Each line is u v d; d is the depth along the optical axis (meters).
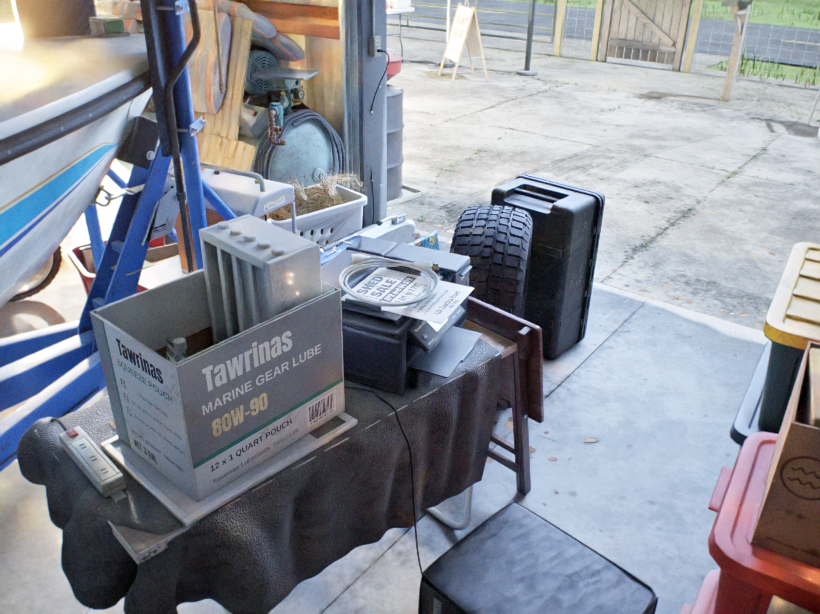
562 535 2.001
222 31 3.671
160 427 1.422
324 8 4.330
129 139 2.243
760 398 2.379
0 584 2.066
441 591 1.827
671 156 6.178
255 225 1.586
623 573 1.892
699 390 3.021
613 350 3.299
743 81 9.485
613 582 1.863
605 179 5.564
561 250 2.958
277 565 1.550
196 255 2.211
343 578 2.118
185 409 1.331
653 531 2.304
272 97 4.210
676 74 9.823
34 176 1.649
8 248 1.666
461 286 1.883
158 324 1.570
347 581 2.109
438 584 1.850
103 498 1.455
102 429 1.654
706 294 3.826
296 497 1.593
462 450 1.993
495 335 2.082
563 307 3.090
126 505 1.439
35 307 3.567
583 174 5.666
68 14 2.222
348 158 4.354
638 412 2.877
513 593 1.823
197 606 2.019
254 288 1.493
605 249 4.341
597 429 2.775
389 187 4.921
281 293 1.468
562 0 10.649
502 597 1.811
